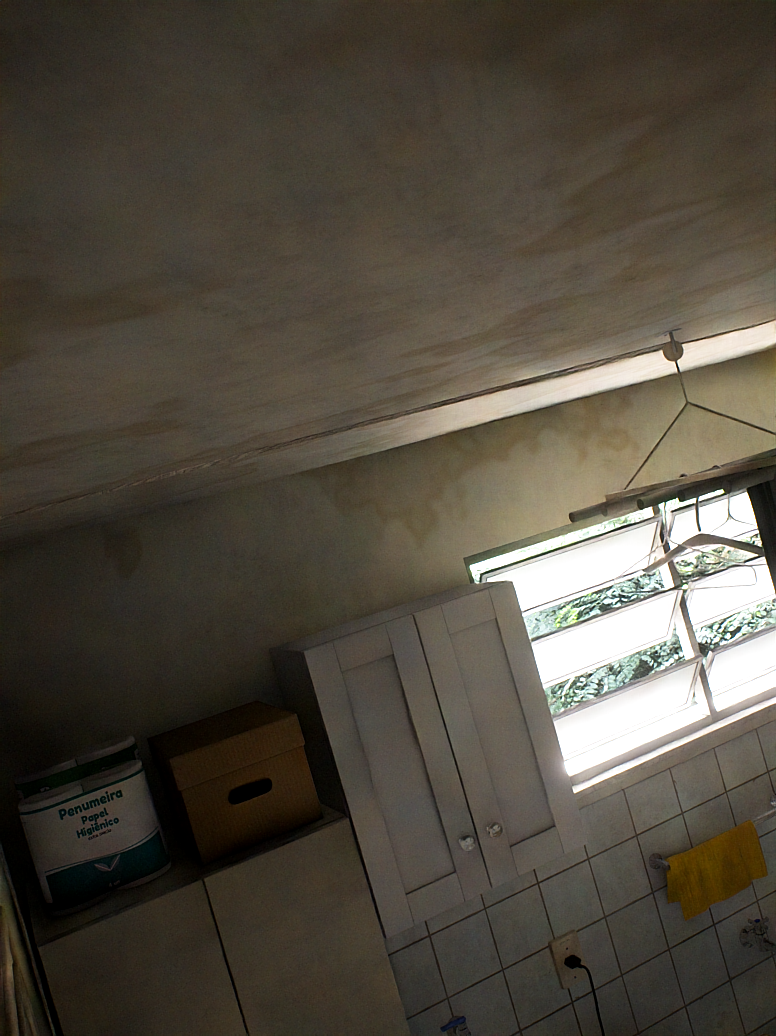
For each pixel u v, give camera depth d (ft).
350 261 1.980
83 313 1.805
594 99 1.472
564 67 1.320
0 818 6.688
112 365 2.281
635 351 5.109
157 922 5.590
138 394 2.714
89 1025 5.406
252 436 4.451
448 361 3.857
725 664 9.195
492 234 2.093
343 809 6.797
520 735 7.263
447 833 6.946
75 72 0.981
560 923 8.158
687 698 9.183
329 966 5.931
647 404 9.017
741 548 5.836
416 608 7.271
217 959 5.693
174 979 5.594
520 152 1.615
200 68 1.044
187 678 7.242
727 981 8.712
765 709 9.100
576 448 8.687
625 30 1.259
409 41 1.119
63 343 1.970
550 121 1.511
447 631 7.096
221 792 5.981
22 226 1.326
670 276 3.350
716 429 9.285
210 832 5.939
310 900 5.927
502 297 2.843
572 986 8.143
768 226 2.943
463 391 5.168
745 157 2.063
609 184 1.966
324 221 1.678
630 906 8.420
